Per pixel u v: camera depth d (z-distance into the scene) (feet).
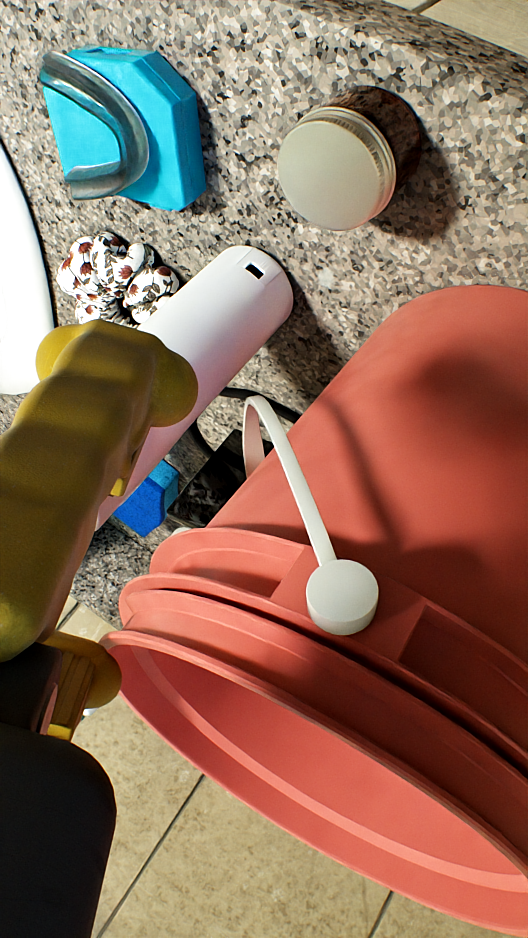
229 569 0.604
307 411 0.847
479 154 0.758
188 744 0.902
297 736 0.957
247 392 1.324
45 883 0.170
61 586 0.276
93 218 1.226
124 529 2.251
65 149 1.036
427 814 0.846
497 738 0.468
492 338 0.768
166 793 1.888
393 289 0.973
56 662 0.263
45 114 1.096
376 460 0.651
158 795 1.882
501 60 0.740
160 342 0.466
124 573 2.192
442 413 0.684
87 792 0.202
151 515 1.813
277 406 1.303
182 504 1.327
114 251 1.213
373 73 0.757
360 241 0.945
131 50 0.897
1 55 1.050
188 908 1.722
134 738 1.965
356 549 0.573
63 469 0.312
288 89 0.832
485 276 0.871
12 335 1.655
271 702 0.968
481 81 0.701
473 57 0.731
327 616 0.471
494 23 1.010
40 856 0.175
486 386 0.709
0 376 1.868
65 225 1.286
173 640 0.563
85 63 0.893
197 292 0.978
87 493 0.309
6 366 1.799
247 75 0.848
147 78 0.864
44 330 1.558
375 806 0.887
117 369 0.409
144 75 0.862
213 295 0.975
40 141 1.152
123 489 0.417
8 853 0.172
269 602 0.520
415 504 0.602
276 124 0.880
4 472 0.298
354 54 0.752
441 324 0.818
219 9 0.798
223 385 0.993
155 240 1.178
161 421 0.478
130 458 0.411
